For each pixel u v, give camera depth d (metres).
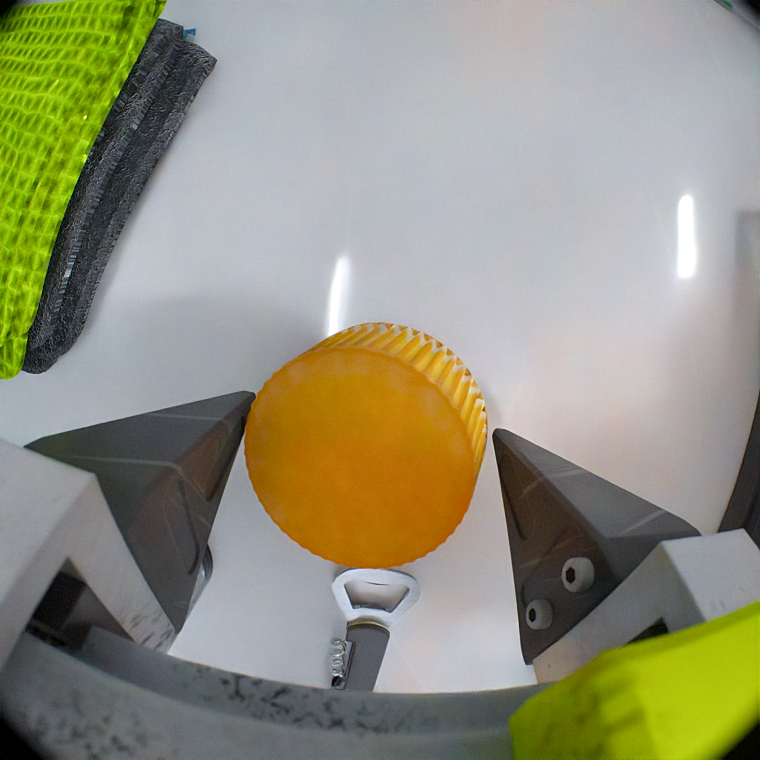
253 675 0.152
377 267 0.124
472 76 0.113
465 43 0.110
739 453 0.140
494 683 0.157
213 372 0.128
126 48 0.075
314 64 0.111
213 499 0.067
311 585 0.142
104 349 0.125
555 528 0.059
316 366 0.075
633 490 0.139
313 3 0.105
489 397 0.131
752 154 0.115
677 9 0.101
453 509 0.072
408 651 0.150
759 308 0.128
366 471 0.075
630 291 0.126
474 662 0.153
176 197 0.118
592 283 0.125
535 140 0.117
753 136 0.113
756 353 0.131
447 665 0.152
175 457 0.051
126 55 0.076
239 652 0.149
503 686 0.157
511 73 0.112
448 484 0.072
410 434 0.072
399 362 0.071
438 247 0.123
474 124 0.116
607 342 0.129
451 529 0.073
